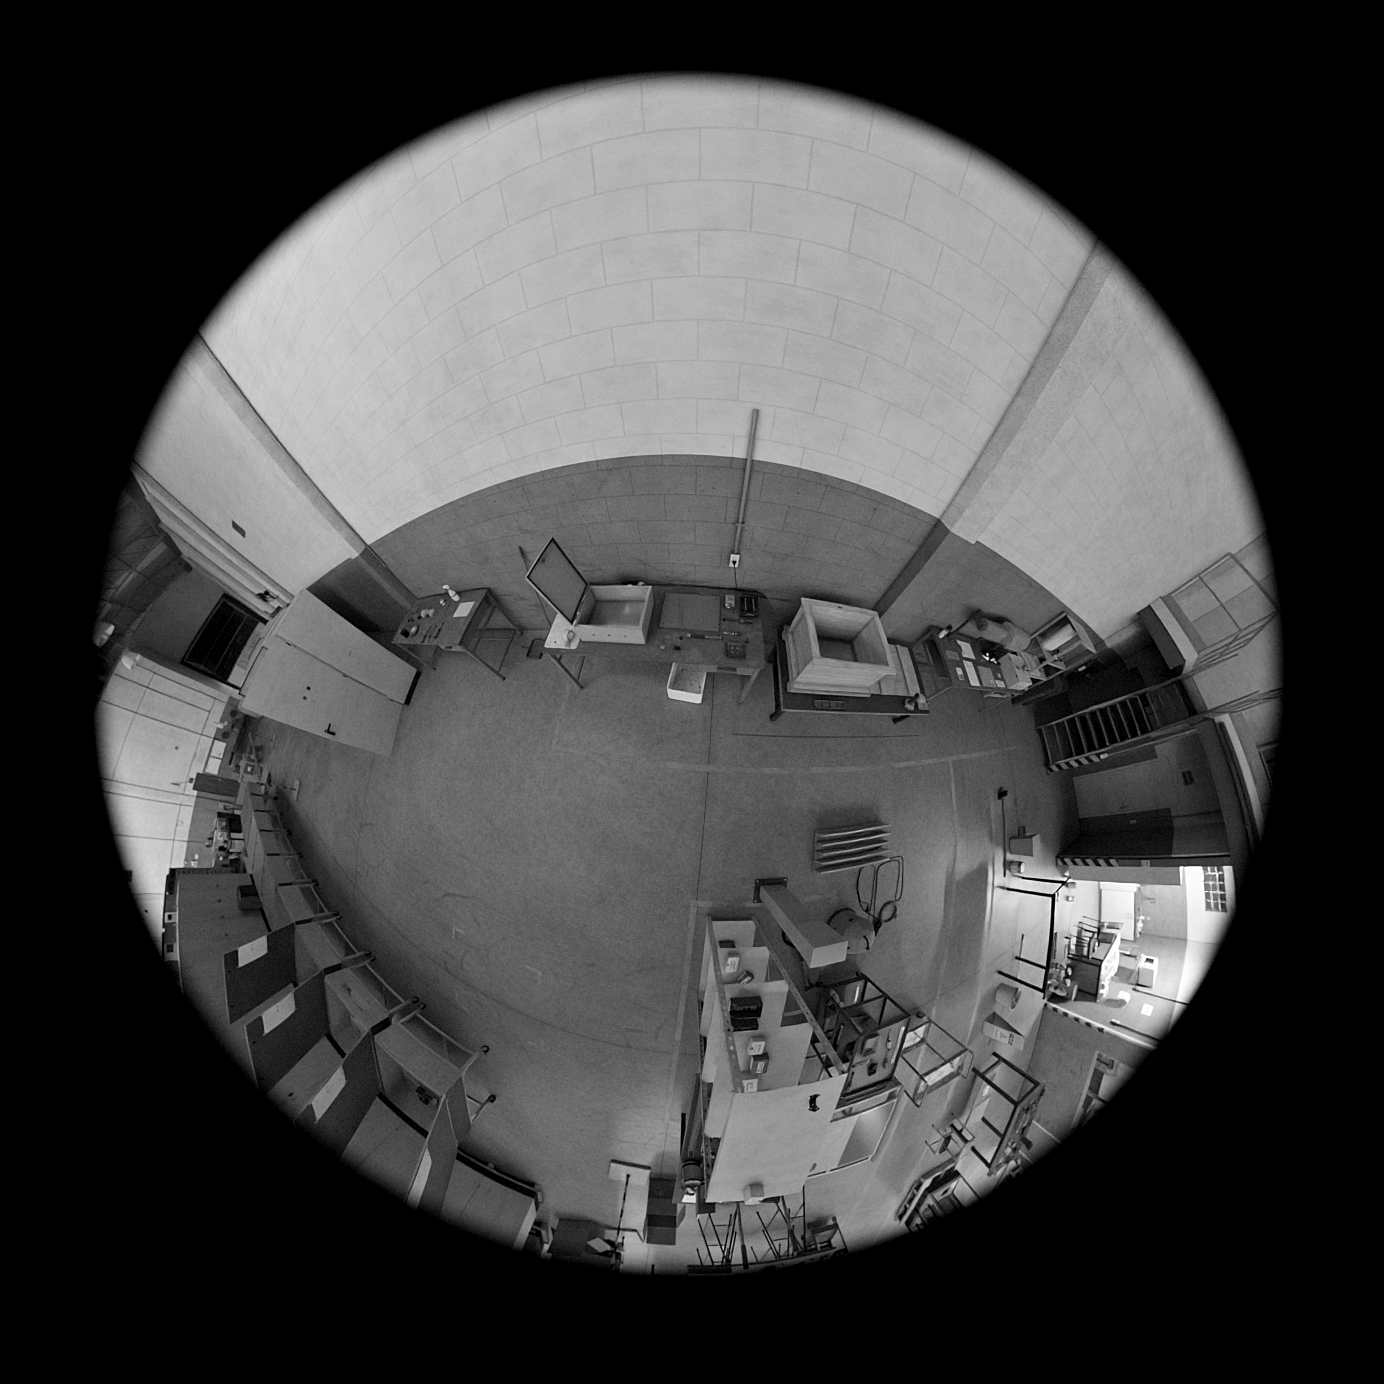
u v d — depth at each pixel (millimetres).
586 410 835
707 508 1422
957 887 1306
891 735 2233
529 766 2137
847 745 2218
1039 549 726
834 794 2014
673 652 1761
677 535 1638
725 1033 394
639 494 1351
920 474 837
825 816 1929
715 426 933
